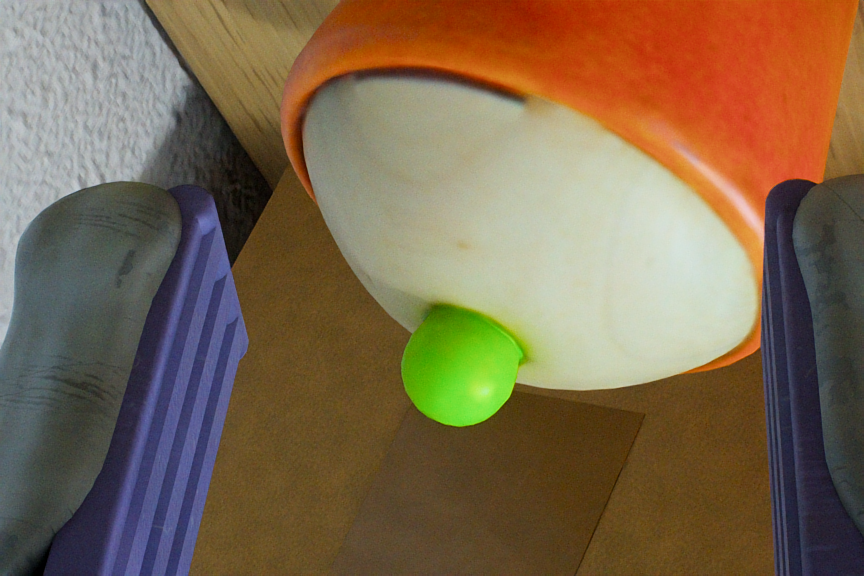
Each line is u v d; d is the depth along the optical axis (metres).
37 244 0.128
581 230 0.231
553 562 0.327
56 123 0.403
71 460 0.114
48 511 0.112
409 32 0.232
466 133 0.231
